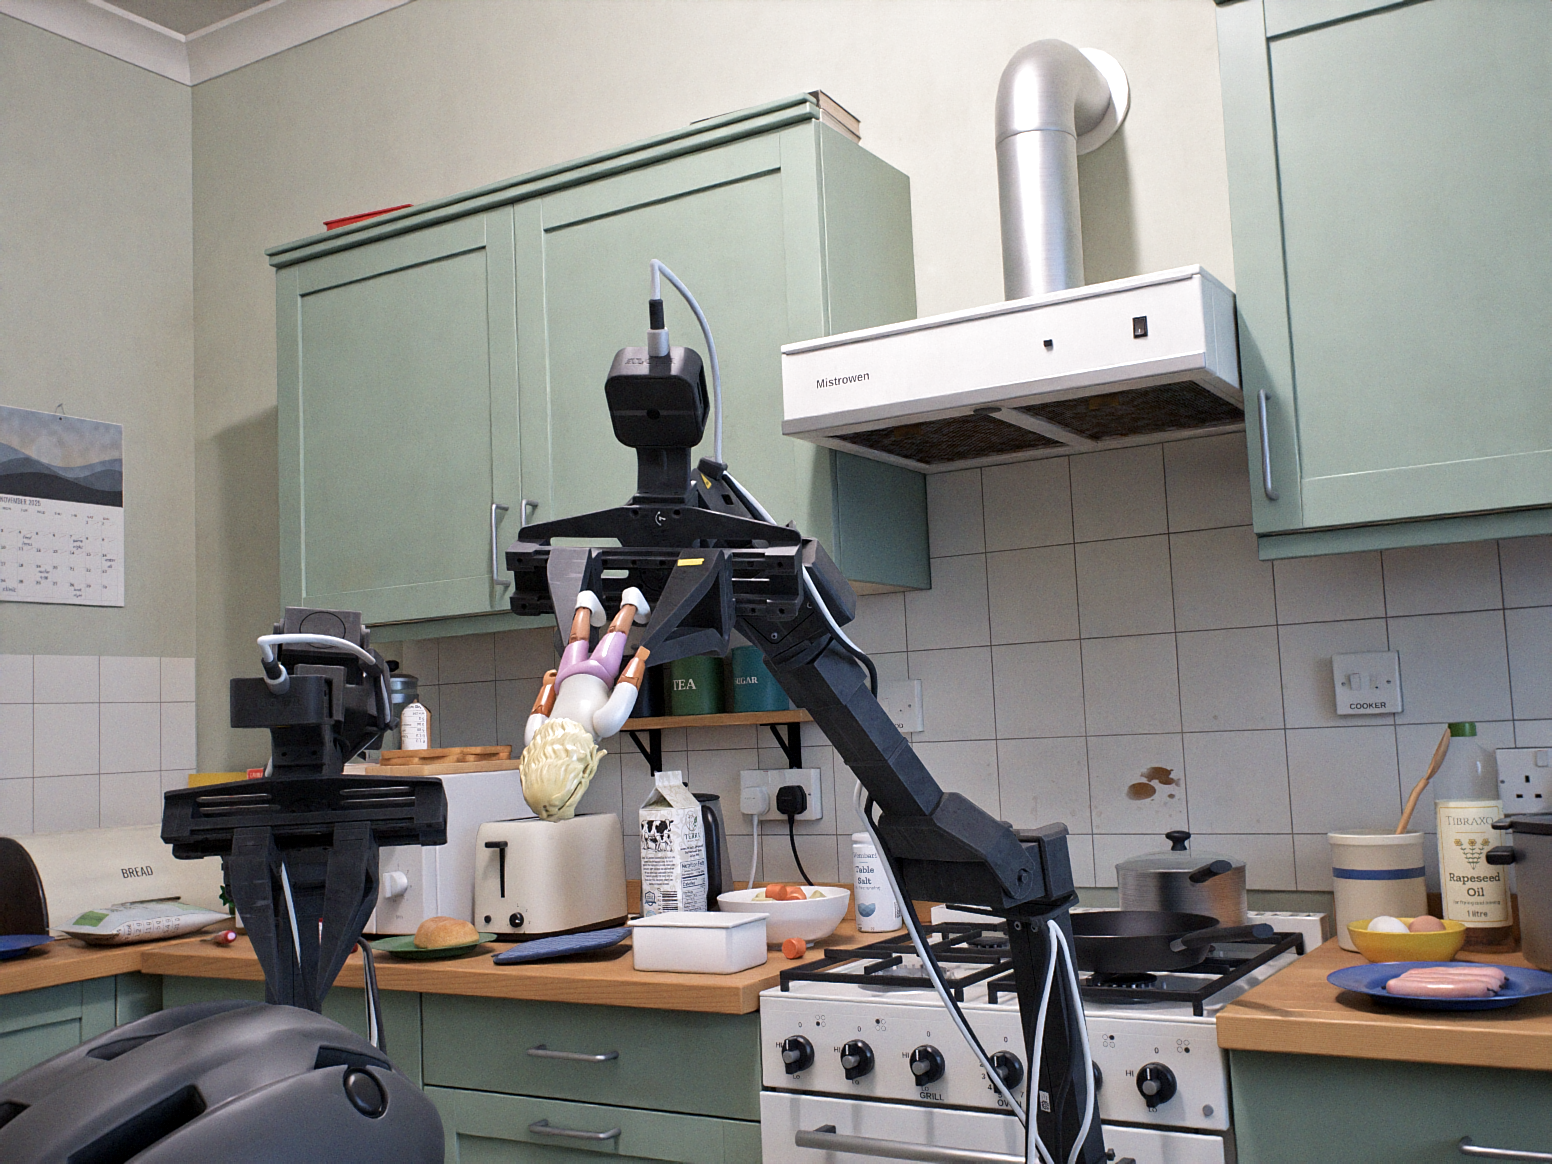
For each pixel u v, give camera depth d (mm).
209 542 3489
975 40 2549
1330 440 1912
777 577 778
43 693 3158
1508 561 2078
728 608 761
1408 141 1883
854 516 2325
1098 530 2383
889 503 2429
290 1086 672
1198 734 2284
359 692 880
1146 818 2318
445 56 3186
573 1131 2085
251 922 816
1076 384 1927
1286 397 1935
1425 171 1871
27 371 3197
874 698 939
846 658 925
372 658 883
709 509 833
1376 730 2154
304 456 2882
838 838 2592
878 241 2475
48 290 3254
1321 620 2201
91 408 3317
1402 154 1886
